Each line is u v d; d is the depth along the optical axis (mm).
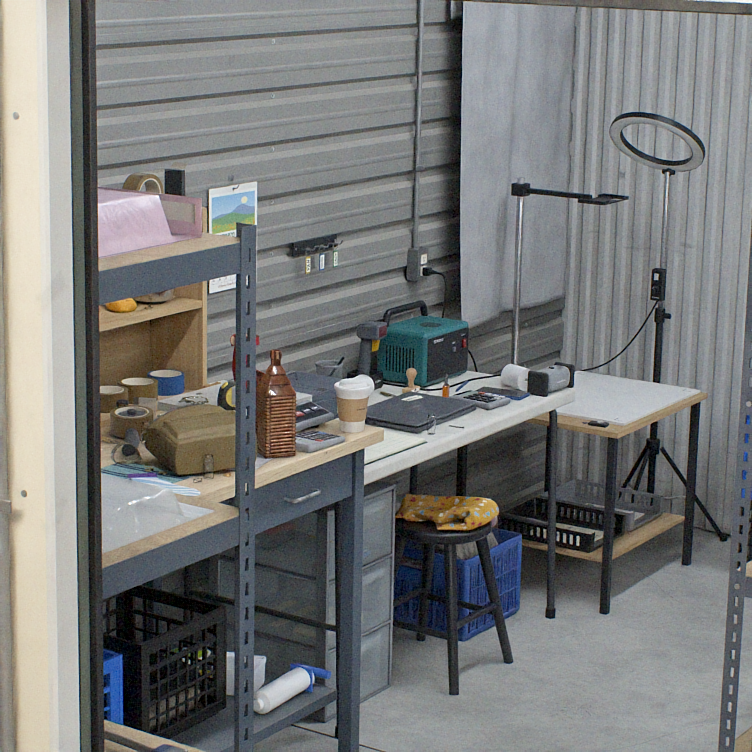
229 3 5430
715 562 6819
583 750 5272
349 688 5057
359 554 4992
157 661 4698
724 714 4109
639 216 7076
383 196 6201
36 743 2449
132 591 5048
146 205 2742
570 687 5697
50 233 2290
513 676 5770
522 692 5654
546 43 6751
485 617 6108
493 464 7065
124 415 4814
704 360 7037
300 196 5867
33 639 2419
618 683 5734
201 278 2732
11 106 2282
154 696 4784
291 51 5695
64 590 2400
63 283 2321
